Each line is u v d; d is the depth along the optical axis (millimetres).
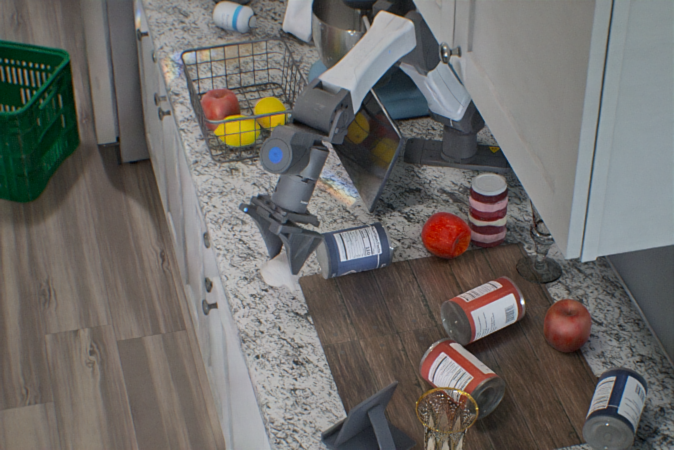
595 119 1625
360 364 2278
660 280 2302
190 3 3145
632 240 1764
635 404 2137
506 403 2220
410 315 2370
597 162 1663
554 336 2287
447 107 2547
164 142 3656
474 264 2475
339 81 2224
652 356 2313
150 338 3676
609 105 1616
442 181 2660
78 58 4424
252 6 3140
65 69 4125
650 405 2227
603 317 2382
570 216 1708
